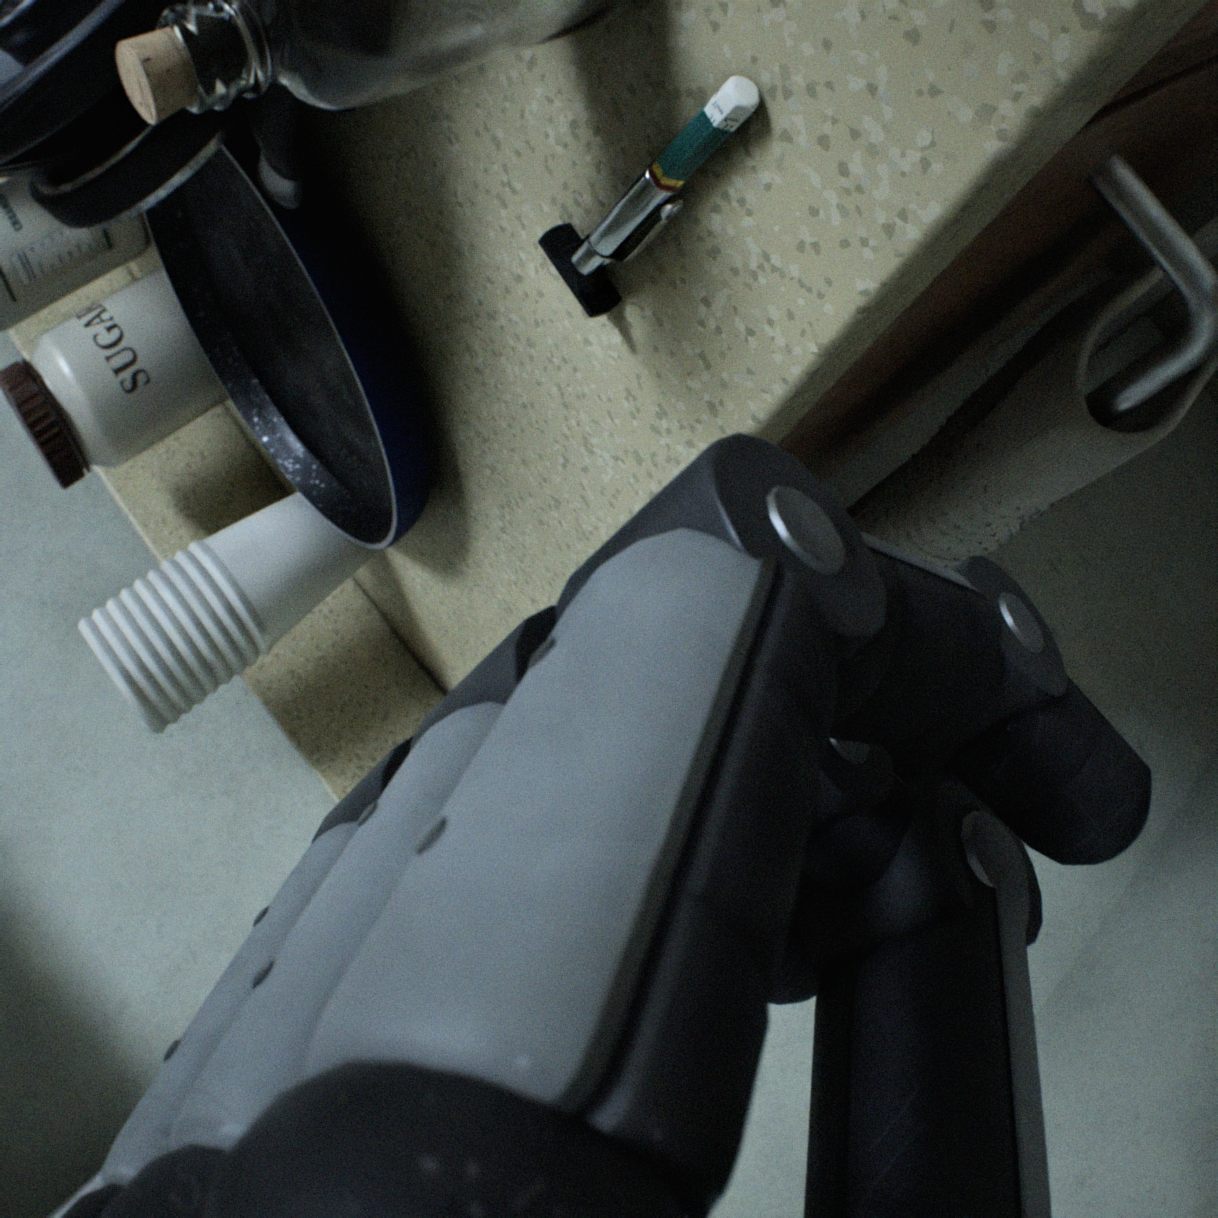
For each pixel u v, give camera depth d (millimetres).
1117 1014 682
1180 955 686
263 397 499
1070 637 886
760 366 228
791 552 65
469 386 342
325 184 326
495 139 242
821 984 104
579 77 207
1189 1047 590
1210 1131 510
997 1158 79
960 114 151
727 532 61
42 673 551
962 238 196
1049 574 897
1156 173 388
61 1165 476
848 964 103
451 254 295
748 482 66
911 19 145
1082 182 246
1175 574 970
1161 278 337
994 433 325
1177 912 739
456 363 338
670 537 61
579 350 278
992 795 97
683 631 53
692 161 192
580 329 271
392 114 268
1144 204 239
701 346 239
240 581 473
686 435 267
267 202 299
